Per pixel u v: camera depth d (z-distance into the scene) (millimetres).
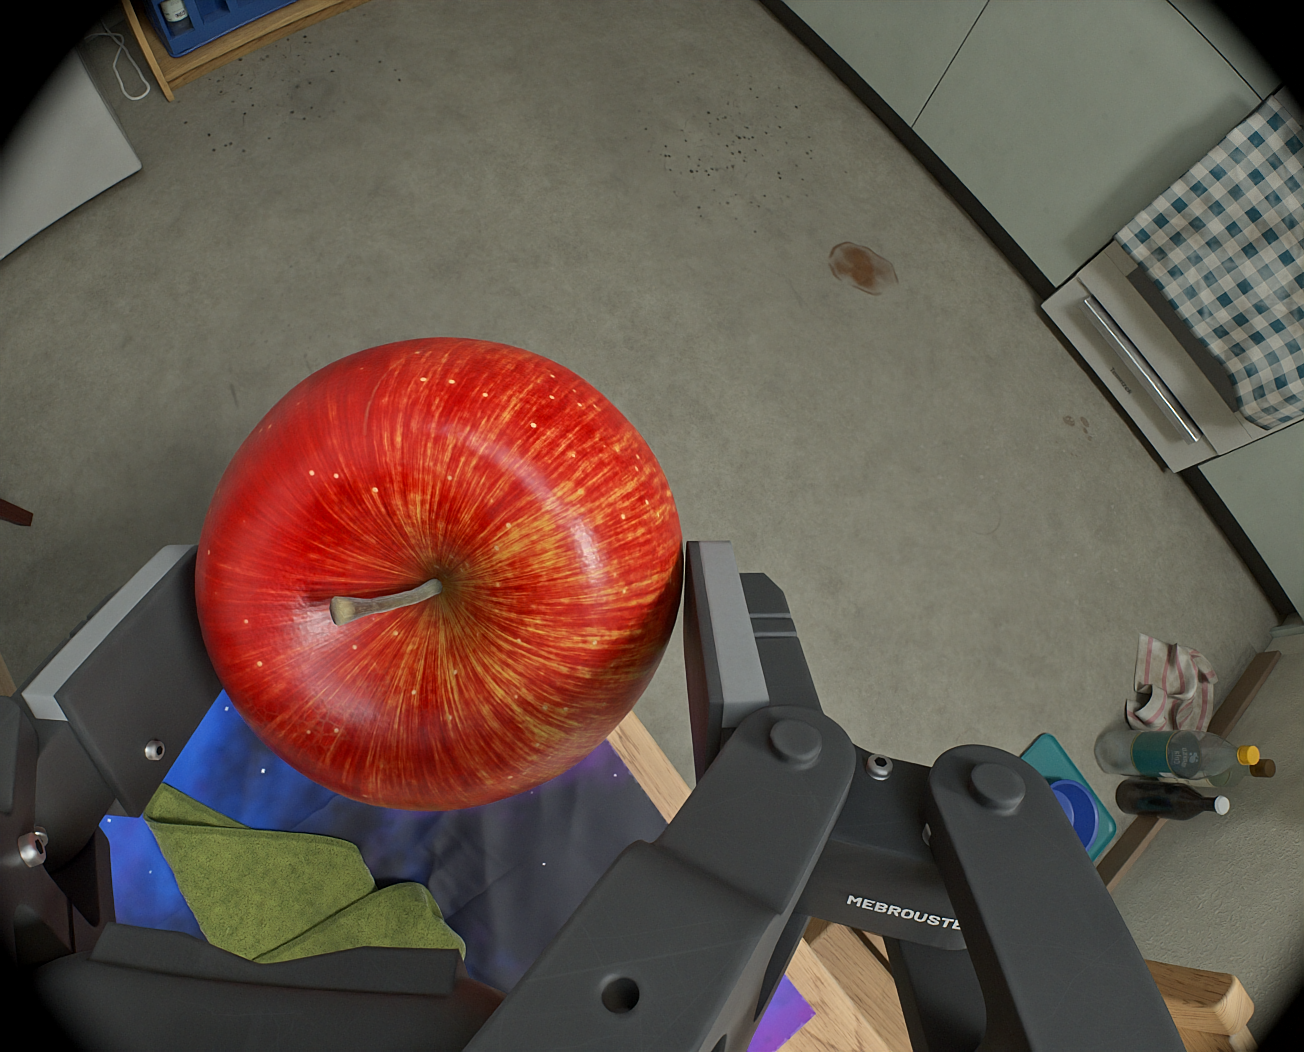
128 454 1121
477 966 374
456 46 1450
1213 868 1013
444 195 1345
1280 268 942
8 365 1118
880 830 63
